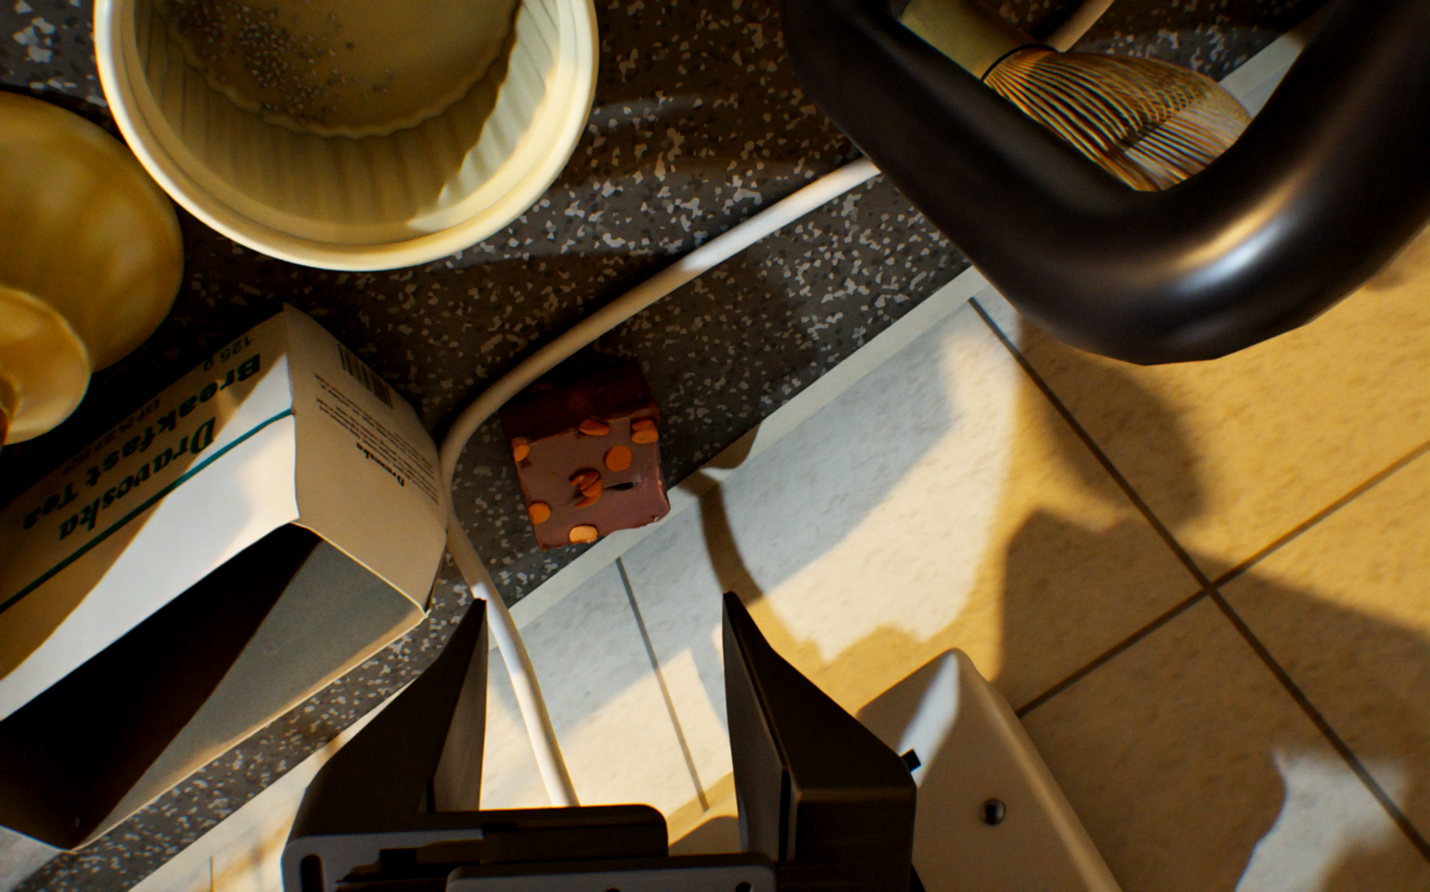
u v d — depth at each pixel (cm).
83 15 27.8
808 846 21.0
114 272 29.4
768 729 22.5
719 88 33.8
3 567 32.5
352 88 29.9
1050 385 37.1
